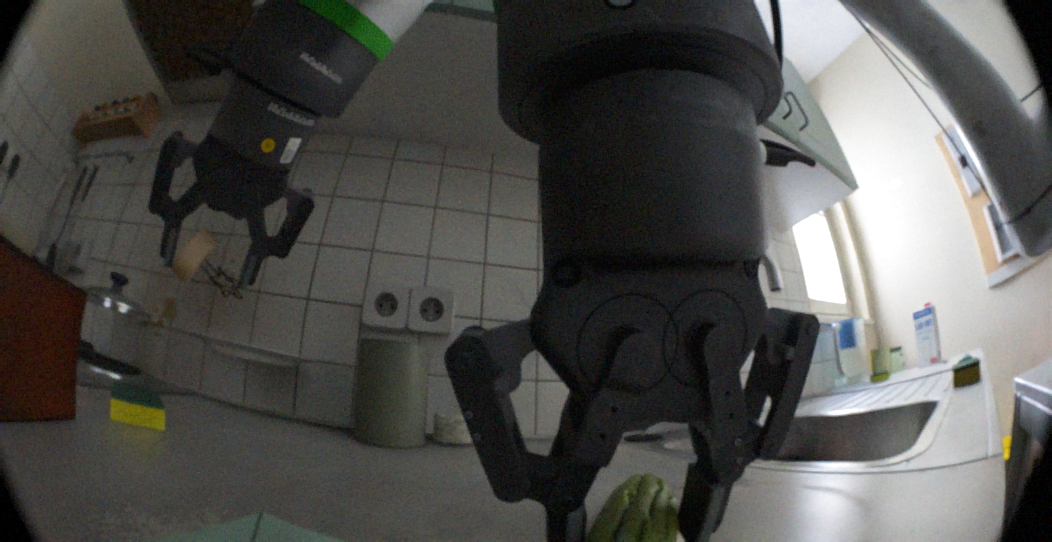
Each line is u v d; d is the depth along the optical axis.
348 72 0.171
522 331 0.102
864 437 0.309
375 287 0.501
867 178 1.081
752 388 0.112
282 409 0.431
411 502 0.188
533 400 0.546
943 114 0.527
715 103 0.067
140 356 0.355
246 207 0.195
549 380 0.564
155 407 0.156
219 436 0.214
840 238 1.210
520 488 0.095
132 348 0.351
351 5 0.137
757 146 0.074
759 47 0.057
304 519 0.124
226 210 0.190
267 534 0.086
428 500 0.197
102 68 0.339
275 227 0.520
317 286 0.512
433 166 0.642
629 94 0.071
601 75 0.080
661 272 0.093
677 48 0.064
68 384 0.068
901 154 0.846
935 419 0.131
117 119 0.375
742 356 0.095
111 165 0.410
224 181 0.172
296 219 0.231
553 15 0.068
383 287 0.504
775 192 0.726
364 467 0.255
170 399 0.267
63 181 0.292
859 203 1.145
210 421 0.252
